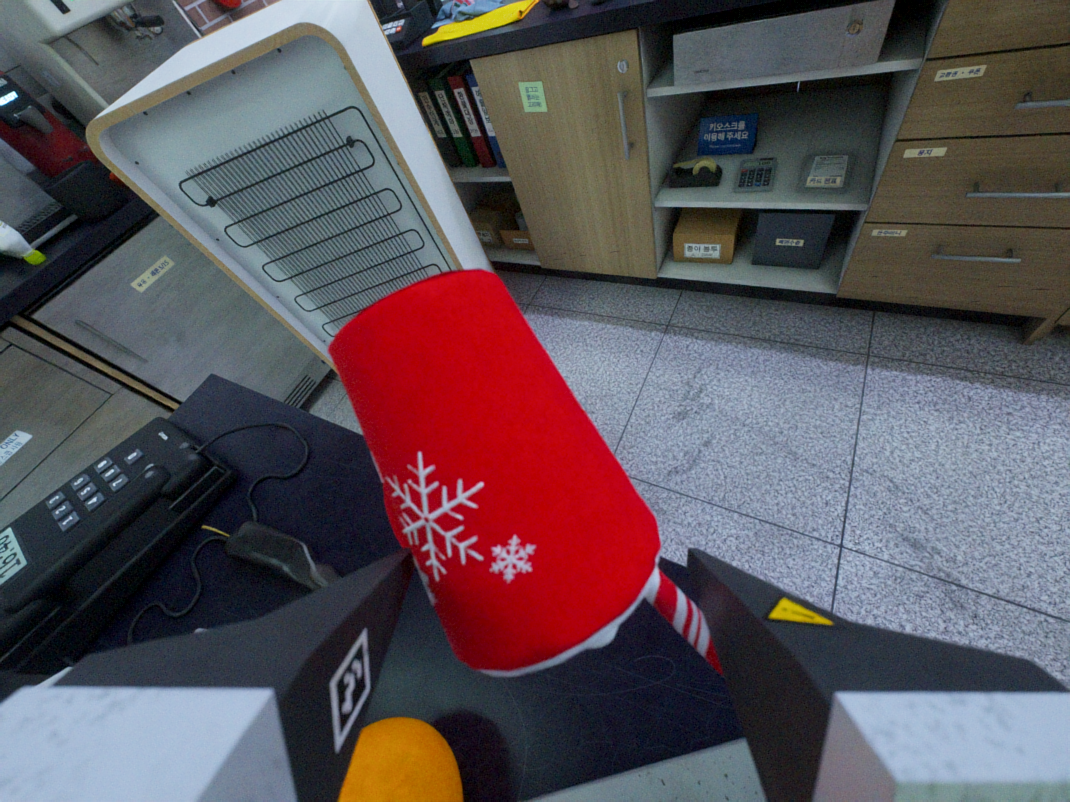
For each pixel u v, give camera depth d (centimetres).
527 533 9.5
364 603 9.0
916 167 93.5
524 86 117.1
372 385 10.0
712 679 23.4
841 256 134.6
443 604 10.5
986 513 96.6
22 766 5.1
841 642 7.2
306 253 106.5
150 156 86.3
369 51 92.3
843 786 5.7
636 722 23.3
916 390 116.3
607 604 9.6
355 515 36.3
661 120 121.8
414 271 116.5
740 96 152.3
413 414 9.7
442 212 112.7
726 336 144.0
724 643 9.6
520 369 10.4
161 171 88.6
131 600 38.0
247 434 46.5
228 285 144.0
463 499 9.6
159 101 76.7
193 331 138.4
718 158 135.1
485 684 26.4
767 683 7.7
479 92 133.6
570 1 103.6
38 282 104.9
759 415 125.0
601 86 108.5
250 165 90.9
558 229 155.1
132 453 44.5
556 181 138.3
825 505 106.8
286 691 6.3
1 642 32.2
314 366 179.1
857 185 111.0
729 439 123.5
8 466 112.3
